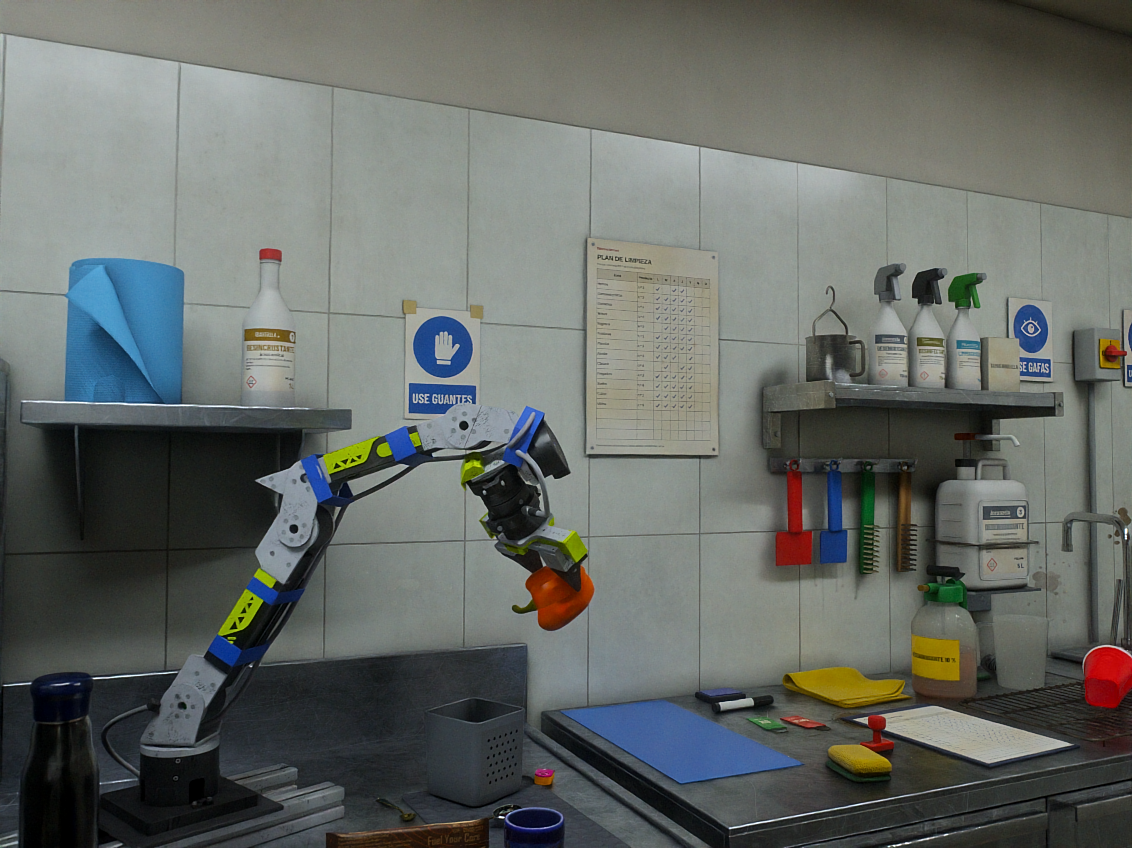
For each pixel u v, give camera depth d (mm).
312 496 1171
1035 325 2361
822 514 2079
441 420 1159
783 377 2050
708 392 1960
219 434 1577
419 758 1561
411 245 1723
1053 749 1543
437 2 1767
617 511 1875
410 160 1728
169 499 1543
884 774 1398
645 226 1923
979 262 2300
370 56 1712
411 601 1699
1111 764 1515
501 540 1212
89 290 1264
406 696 1663
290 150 1641
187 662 1187
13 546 1449
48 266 1482
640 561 1891
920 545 2191
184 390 1557
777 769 1452
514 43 1828
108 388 1319
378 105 1707
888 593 2147
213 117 1591
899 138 2219
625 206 1906
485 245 1781
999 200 2336
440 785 1362
